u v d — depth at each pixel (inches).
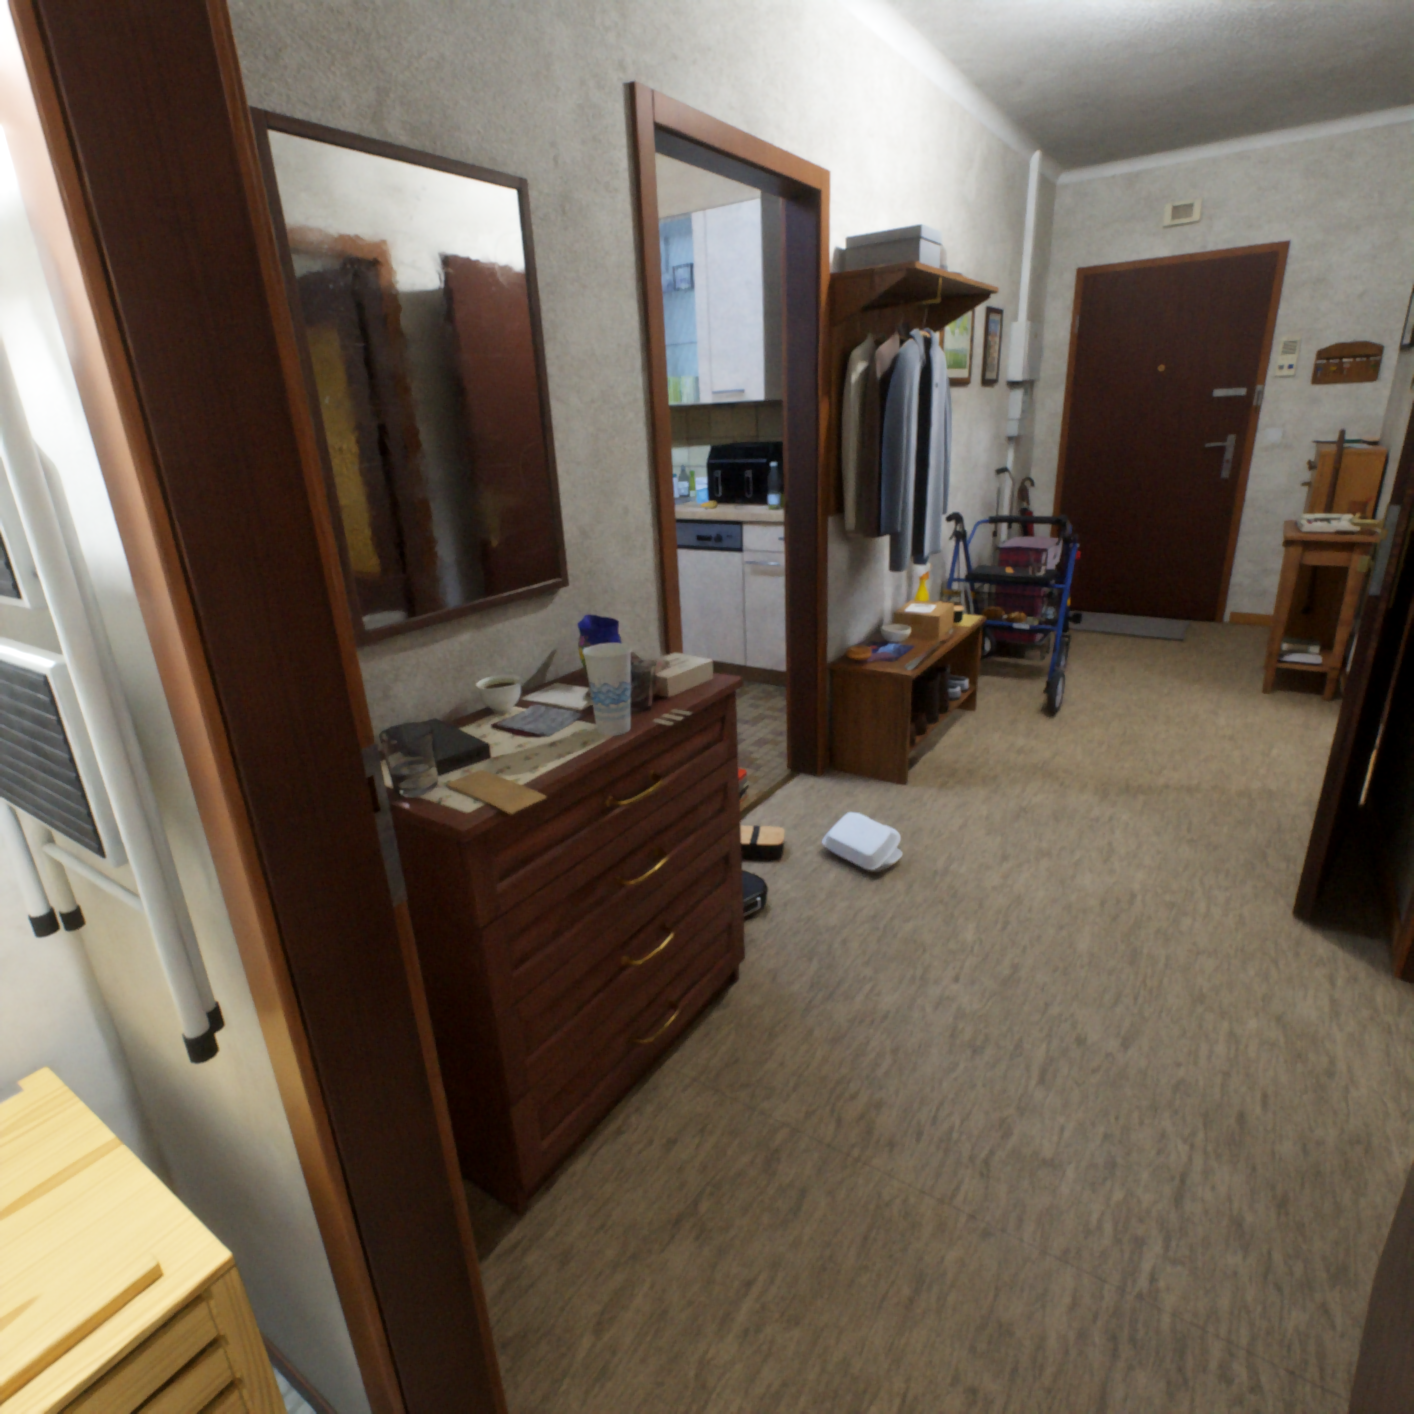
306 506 27.41
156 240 22.69
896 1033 73.98
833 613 122.31
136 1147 49.80
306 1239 39.14
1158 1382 47.01
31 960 43.74
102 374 22.67
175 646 25.44
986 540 185.21
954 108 131.01
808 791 121.26
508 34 59.57
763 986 80.90
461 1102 58.43
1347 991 76.12
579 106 66.19
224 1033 36.52
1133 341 187.76
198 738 26.61
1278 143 164.85
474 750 55.41
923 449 117.80
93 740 27.00
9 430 23.75
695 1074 70.61
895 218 119.03
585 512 74.14
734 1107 67.06
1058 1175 59.75
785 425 111.51
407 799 50.93
